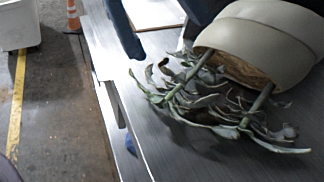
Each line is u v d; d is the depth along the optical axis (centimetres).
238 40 37.1
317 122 36.4
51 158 130.1
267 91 36.3
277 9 36.2
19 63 210.3
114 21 34.6
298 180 31.4
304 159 33.1
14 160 134.8
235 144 36.6
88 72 178.3
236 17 39.4
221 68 42.6
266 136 33.7
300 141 35.0
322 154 33.0
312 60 34.7
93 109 149.6
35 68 198.8
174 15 66.8
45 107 161.2
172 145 38.6
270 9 36.6
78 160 125.3
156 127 41.7
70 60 195.5
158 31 63.4
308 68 34.8
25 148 139.3
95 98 156.3
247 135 37.3
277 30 35.4
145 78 51.4
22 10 184.7
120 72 54.8
